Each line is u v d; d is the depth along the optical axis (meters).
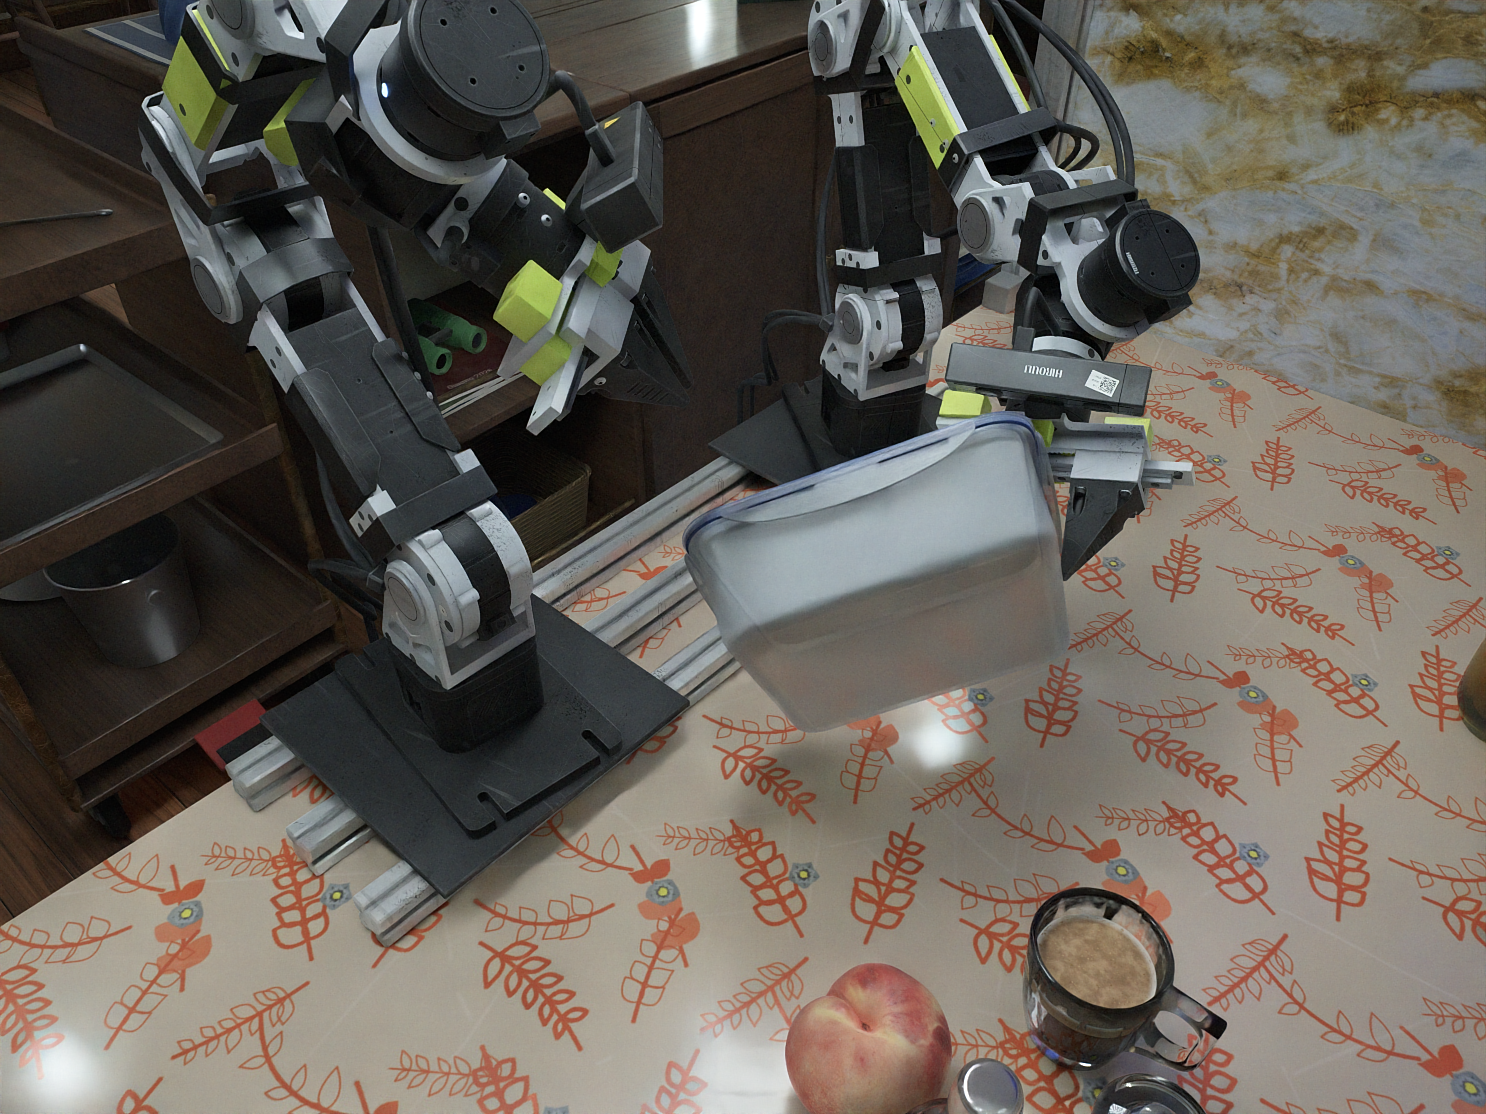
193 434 1.551
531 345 0.535
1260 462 1.161
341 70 0.474
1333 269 1.194
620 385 0.588
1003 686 0.914
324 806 0.780
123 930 0.740
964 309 2.753
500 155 0.486
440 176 0.498
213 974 0.716
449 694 0.757
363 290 1.447
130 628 1.594
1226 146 1.208
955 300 2.789
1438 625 0.972
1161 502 1.107
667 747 0.862
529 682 0.804
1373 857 0.788
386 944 0.727
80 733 1.556
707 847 0.792
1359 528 1.076
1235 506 1.102
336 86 0.485
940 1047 0.613
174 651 1.664
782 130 1.880
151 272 1.882
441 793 0.770
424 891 0.732
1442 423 1.194
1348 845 0.796
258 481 2.036
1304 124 1.146
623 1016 0.695
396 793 0.782
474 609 0.712
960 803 0.823
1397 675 0.925
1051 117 0.813
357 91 0.483
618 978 0.715
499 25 0.467
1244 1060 0.676
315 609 1.702
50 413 1.590
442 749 0.799
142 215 1.394
